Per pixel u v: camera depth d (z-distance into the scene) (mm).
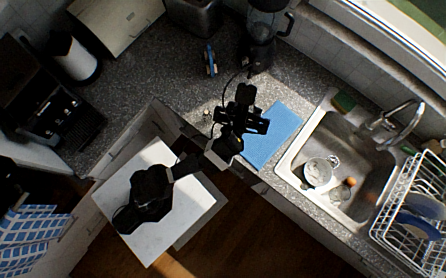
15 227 649
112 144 1000
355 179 1112
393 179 930
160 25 1134
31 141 861
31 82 690
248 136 981
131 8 1015
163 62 1079
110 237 1733
